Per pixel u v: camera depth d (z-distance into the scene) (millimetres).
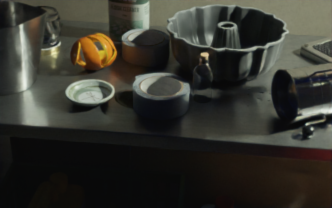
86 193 1650
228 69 1148
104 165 1736
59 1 1467
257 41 1315
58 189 1494
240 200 1752
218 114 1089
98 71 1232
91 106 1101
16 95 1134
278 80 1087
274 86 1093
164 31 1428
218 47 1223
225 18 1336
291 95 1049
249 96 1152
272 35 1275
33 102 1112
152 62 1247
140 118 1070
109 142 1042
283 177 1688
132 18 1326
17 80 1123
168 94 1141
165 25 1471
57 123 1048
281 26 1244
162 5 1443
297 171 1671
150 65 1251
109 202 1813
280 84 1095
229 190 1736
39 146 1724
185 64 1196
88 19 1485
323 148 1000
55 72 1223
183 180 1562
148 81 1117
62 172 1609
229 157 1670
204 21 1330
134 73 1228
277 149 1010
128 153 1702
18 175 1630
